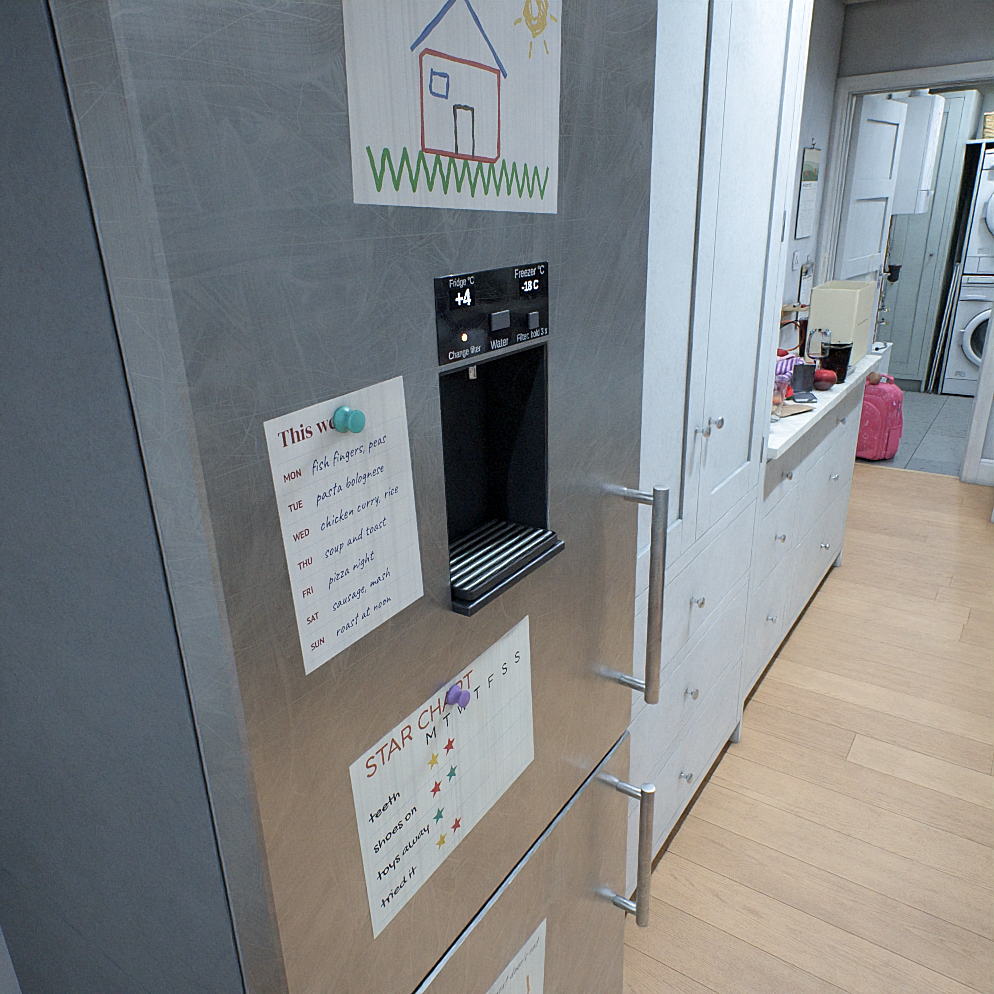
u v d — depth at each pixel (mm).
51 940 1019
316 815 671
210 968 754
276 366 551
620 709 1221
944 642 2861
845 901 1838
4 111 508
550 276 829
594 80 833
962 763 2263
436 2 619
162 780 688
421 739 781
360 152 580
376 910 769
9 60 488
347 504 634
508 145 728
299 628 614
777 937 1754
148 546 578
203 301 495
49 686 766
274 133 517
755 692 2605
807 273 4299
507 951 1034
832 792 2166
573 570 999
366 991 780
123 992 920
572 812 1134
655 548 1084
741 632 2168
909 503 4123
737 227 1595
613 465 1043
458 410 874
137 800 731
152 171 454
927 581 3304
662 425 1453
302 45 523
